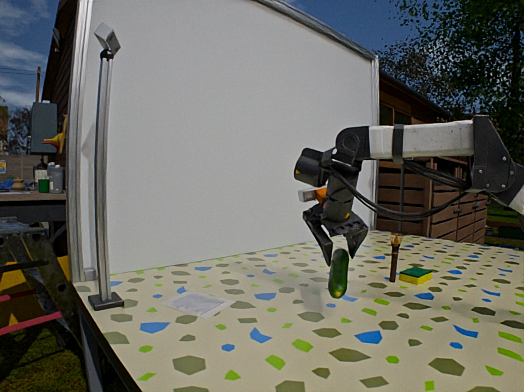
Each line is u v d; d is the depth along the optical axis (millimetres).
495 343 431
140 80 776
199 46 882
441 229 2110
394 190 2144
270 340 481
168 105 837
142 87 782
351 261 972
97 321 500
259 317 567
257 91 1043
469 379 349
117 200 763
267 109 1078
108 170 742
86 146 701
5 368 1303
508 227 4201
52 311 1386
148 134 806
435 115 4465
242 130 1013
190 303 616
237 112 994
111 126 738
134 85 767
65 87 2610
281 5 1049
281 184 1146
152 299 624
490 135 433
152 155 818
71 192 659
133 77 763
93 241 726
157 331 489
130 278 743
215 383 362
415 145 513
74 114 650
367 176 1548
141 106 786
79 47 638
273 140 1106
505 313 535
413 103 3872
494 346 422
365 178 1536
